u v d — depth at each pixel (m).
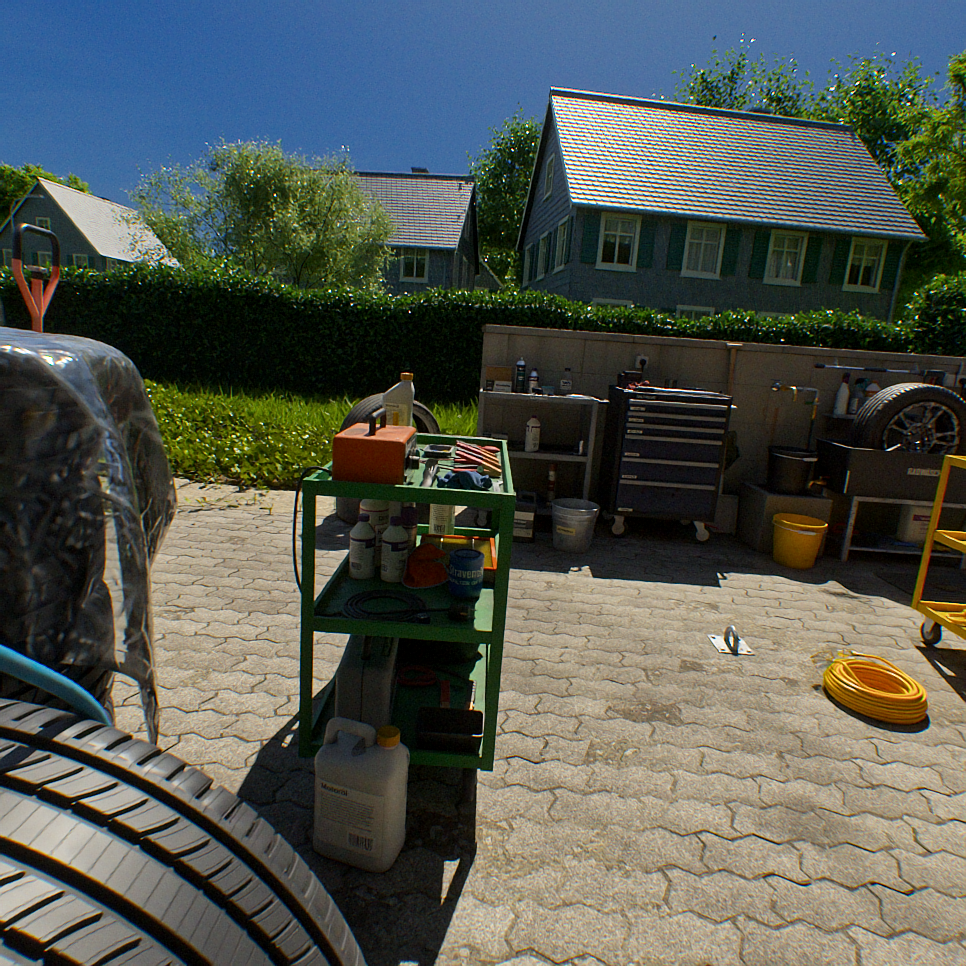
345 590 1.636
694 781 1.674
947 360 4.034
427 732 1.469
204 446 5.401
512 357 4.089
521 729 1.844
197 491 4.240
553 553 3.473
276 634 2.317
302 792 1.532
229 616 2.434
